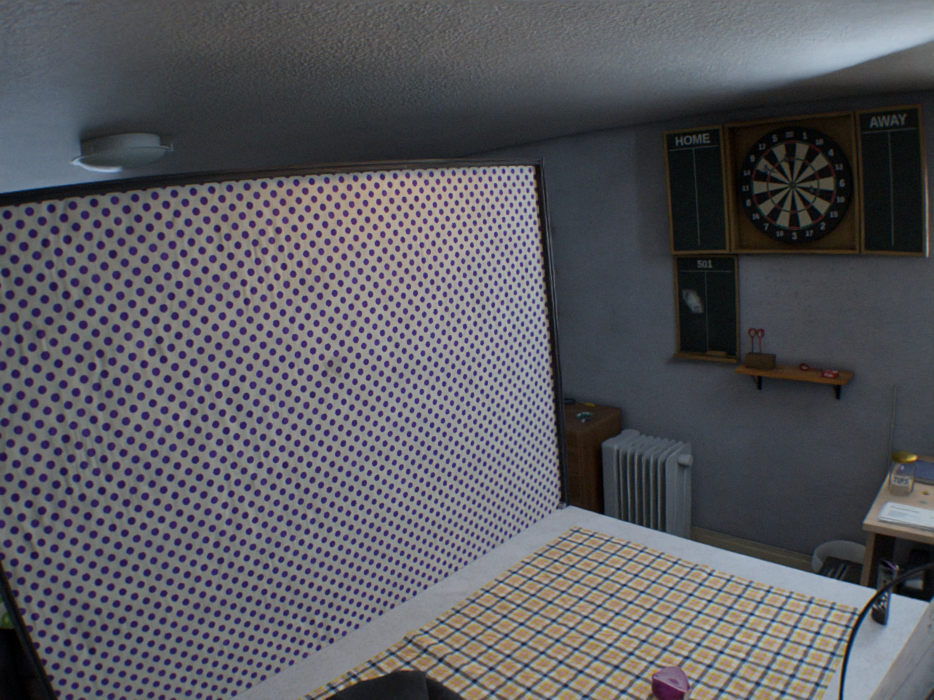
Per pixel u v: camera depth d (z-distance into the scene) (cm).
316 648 133.2
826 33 116.1
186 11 77.9
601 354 314.9
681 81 171.4
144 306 102.6
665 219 272.1
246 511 119.5
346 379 133.3
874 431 225.7
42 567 92.9
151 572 106.6
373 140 243.5
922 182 182.0
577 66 145.0
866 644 110.5
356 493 137.6
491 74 146.6
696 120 249.8
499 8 96.3
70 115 120.8
